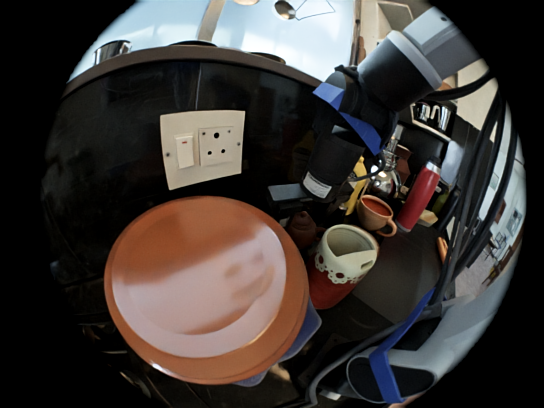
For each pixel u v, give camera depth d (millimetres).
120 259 67
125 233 89
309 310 97
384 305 185
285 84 221
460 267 53
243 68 162
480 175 329
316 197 198
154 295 62
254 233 134
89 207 82
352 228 191
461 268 51
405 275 241
